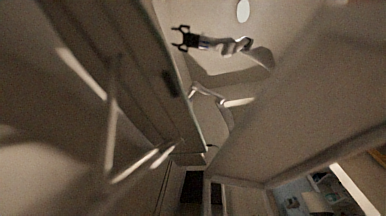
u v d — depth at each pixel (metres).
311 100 0.333
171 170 1.041
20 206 0.296
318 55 0.223
